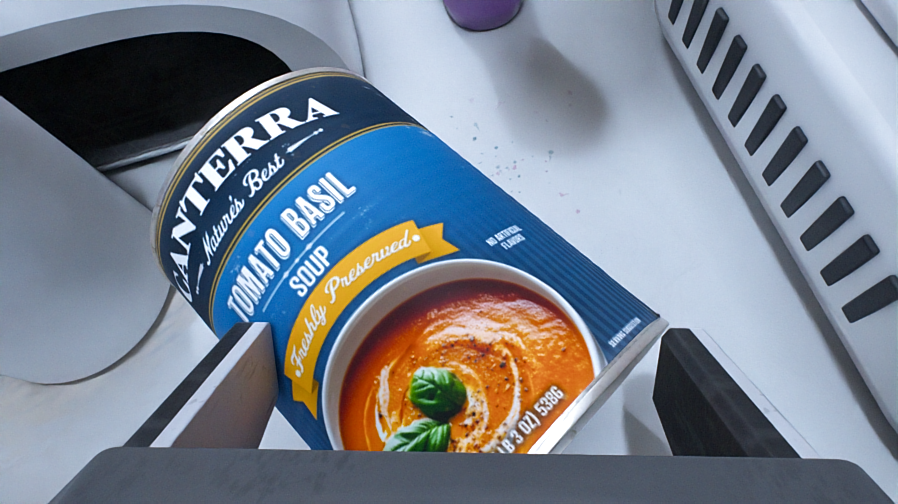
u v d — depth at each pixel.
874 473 0.184
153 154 0.255
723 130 0.219
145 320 0.221
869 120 0.155
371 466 0.072
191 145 0.154
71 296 0.188
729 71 0.200
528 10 0.269
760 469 0.072
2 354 0.186
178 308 0.233
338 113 0.158
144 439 0.094
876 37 0.162
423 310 0.129
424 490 0.068
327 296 0.135
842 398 0.193
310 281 0.137
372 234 0.138
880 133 0.153
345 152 0.149
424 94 0.258
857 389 0.194
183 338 0.228
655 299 0.213
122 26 0.196
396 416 0.126
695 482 0.070
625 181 0.231
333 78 0.170
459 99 0.255
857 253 0.166
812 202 0.181
